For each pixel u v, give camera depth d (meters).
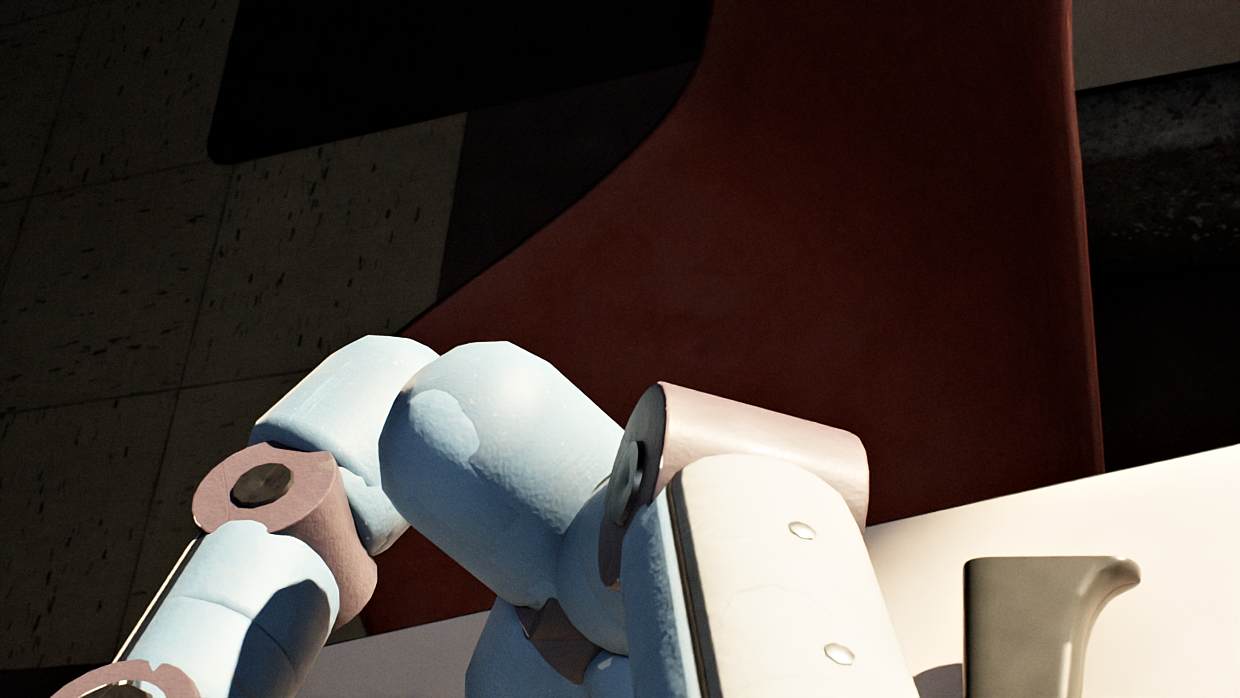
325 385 0.195
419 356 0.199
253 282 1.876
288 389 1.777
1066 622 0.517
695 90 1.065
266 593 0.174
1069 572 0.525
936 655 0.567
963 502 0.913
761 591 0.117
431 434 0.159
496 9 1.922
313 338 1.798
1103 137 1.299
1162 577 0.549
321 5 2.051
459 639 0.646
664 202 1.083
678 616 0.119
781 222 1.039
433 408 0.160
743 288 1.046
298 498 0.183
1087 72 1.293
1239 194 1.322
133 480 1.804
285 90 2.003
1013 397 0.889
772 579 0.118
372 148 1.903
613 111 1.783
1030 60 0.674
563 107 1.815
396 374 0.196
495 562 0.164
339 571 0.186
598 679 0.169
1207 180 1.310
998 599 0.527
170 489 1.776
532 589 0.166
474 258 1.761
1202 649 0.533
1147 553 0.555
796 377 1.009
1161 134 1.281
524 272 1.105
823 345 1.008
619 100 1.787
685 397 0.140
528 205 1.767
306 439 0.189
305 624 0.177
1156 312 1.422
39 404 1.920
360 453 0.189
